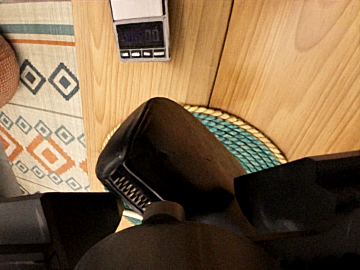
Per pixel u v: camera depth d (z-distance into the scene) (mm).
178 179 122
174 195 122
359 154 55
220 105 282
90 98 362
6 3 1071
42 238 92
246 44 223
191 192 124
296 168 70
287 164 74
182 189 123
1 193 2632
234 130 290
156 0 217
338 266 55
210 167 136
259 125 274
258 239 57
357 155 54
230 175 149
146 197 121
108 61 308
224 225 129
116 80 323
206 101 287
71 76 1221
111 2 237
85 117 393
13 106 1574
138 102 331
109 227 135
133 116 137
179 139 132
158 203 58
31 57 1241
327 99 217
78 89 1260
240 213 135
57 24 1049
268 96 247
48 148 1717
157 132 123
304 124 246
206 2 214
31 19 1082
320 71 204
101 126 391
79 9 274
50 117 1496
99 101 359
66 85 1275
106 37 286
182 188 123
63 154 1689
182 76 279
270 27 202
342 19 167
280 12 189
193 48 251
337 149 243
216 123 295
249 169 316
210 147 153
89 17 277
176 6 229
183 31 244
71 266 102
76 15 281
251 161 305
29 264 88
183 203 123
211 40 237
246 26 212
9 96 1300
